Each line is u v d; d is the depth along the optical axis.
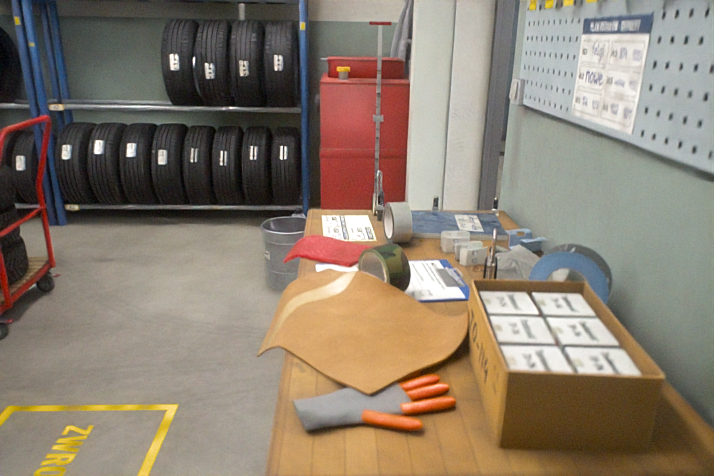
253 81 3.947
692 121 0.847
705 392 0.849
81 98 4.572
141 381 2.422
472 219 1.669
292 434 0.777
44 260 3.170
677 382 0.918
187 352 2.648
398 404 0.821
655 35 0.946
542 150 1.523
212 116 4.660
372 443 0.763
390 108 2.963
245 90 3.987
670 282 0.938
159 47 4.467
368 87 2.923
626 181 1.082
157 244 3.992
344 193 3.105
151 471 1.926
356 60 3.176
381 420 0.788
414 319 1.069
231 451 2.025
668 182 0.945
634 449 0.752
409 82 2.976
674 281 0.927
